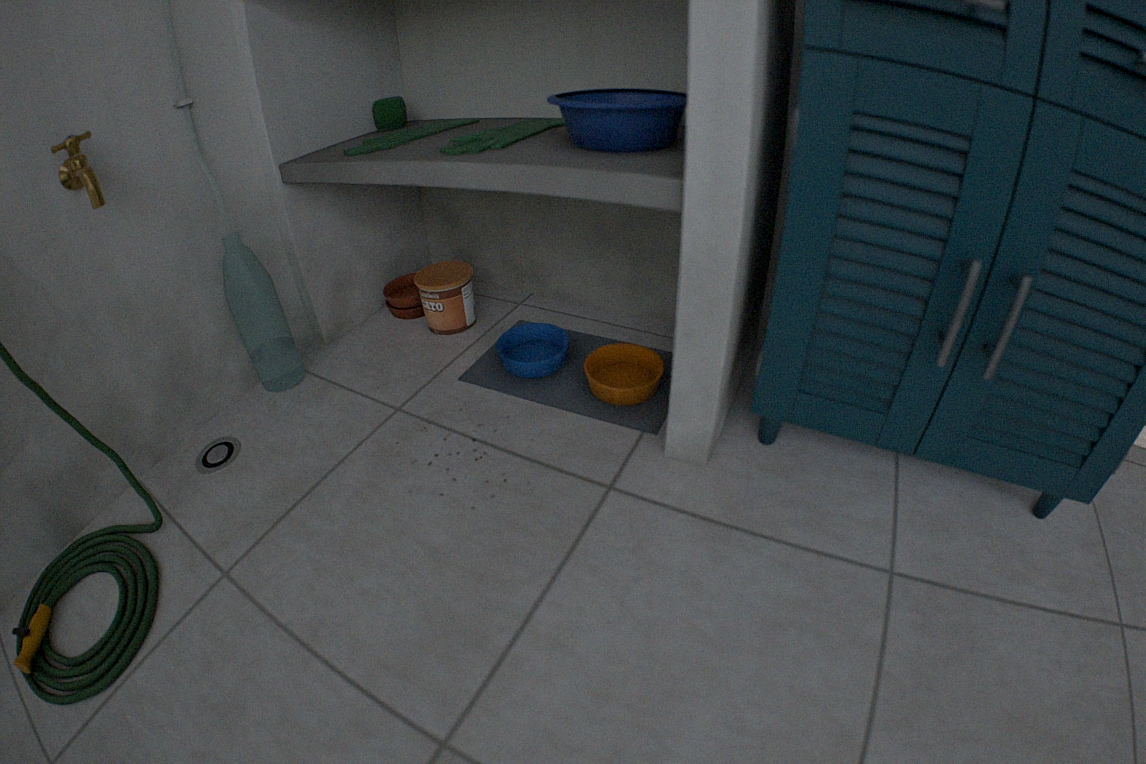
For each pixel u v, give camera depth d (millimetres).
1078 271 408
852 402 649
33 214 472
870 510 683
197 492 732
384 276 1205
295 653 524
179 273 758
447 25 927
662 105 603
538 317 1156
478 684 511
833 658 510
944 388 571
